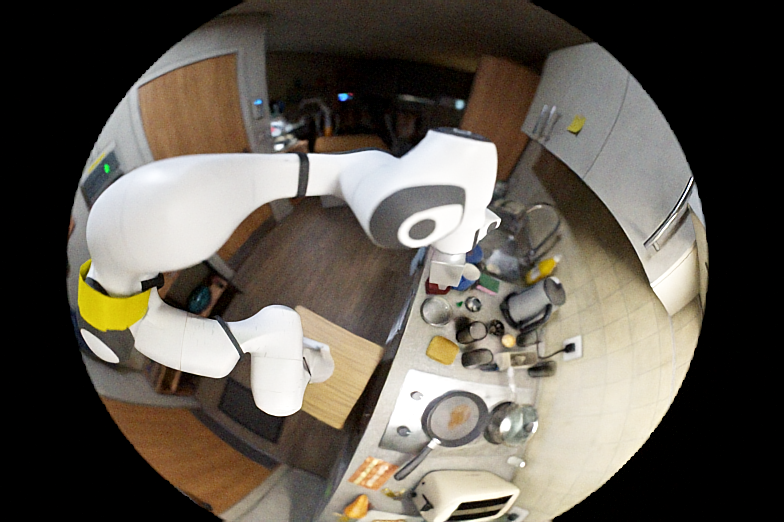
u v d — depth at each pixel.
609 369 0.220
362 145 1.762
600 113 0.138
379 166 0.180
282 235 1.900
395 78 3.308
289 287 1.563
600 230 0.415
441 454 0.338
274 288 1.536
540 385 0.469
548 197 0.814
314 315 0.707
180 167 0.068
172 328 0.143
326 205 2.201
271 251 1.762
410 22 0.590
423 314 0.597
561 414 0.291
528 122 0.597
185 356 0.145
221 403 0.840
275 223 1.953
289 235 1.909
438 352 0.530
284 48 1.114
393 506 0.196
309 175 0.199
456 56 1.567
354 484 0.256
